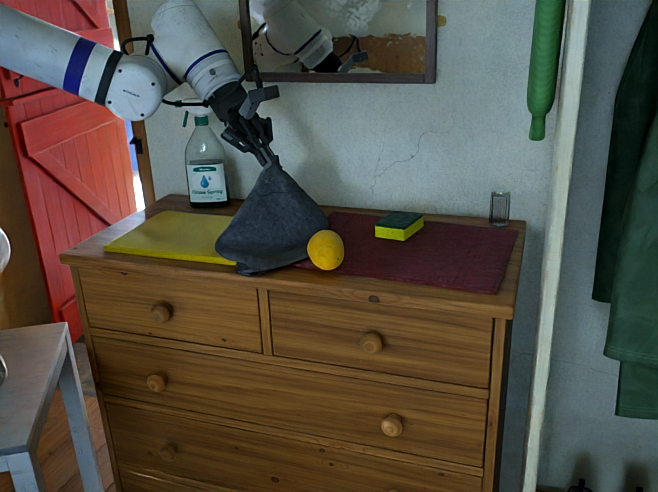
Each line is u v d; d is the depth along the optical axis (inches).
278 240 50.29
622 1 48.77
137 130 67.35
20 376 50.15
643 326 36.95
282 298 47.86
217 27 60.17
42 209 98.60
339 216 58.57
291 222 50.02
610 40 50.01
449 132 56.77
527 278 59.48
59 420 89.26
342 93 58.62
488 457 47.20
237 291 48.99
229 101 47.46
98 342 56.00
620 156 49.17
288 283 46.55
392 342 46.16
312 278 46.78
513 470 67.94
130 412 58.04
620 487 64.52
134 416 58.06
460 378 45.44
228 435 55.07
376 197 61.37
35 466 43.95
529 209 57.02
